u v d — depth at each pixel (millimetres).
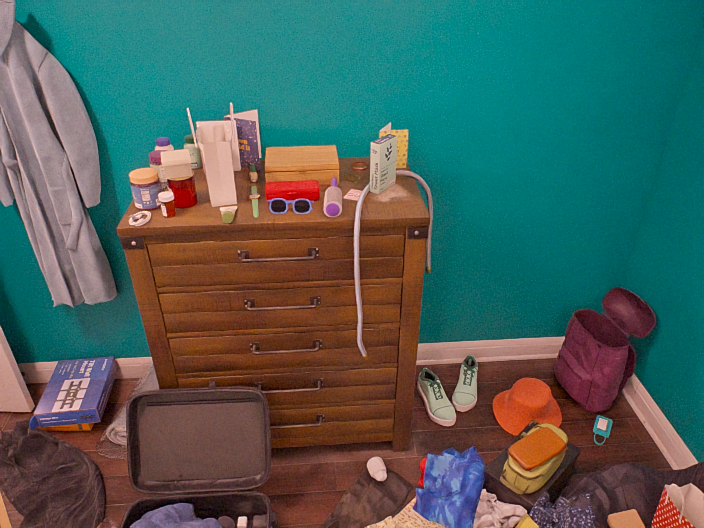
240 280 1722
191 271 1691
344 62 1894
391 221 1643
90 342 2447
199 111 1945
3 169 1890
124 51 1824
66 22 1765
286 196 1713
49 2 1732
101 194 2083
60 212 1937
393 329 1872
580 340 2331
